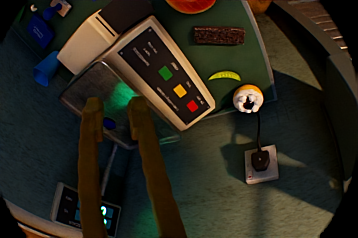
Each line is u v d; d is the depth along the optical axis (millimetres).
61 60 339
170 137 509
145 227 476
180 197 484
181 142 613
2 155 274
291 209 283
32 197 325
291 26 608
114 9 269
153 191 110
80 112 470
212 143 537
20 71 366
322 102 357
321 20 450
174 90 399
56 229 348
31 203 313
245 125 502
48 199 372
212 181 460
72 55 326
